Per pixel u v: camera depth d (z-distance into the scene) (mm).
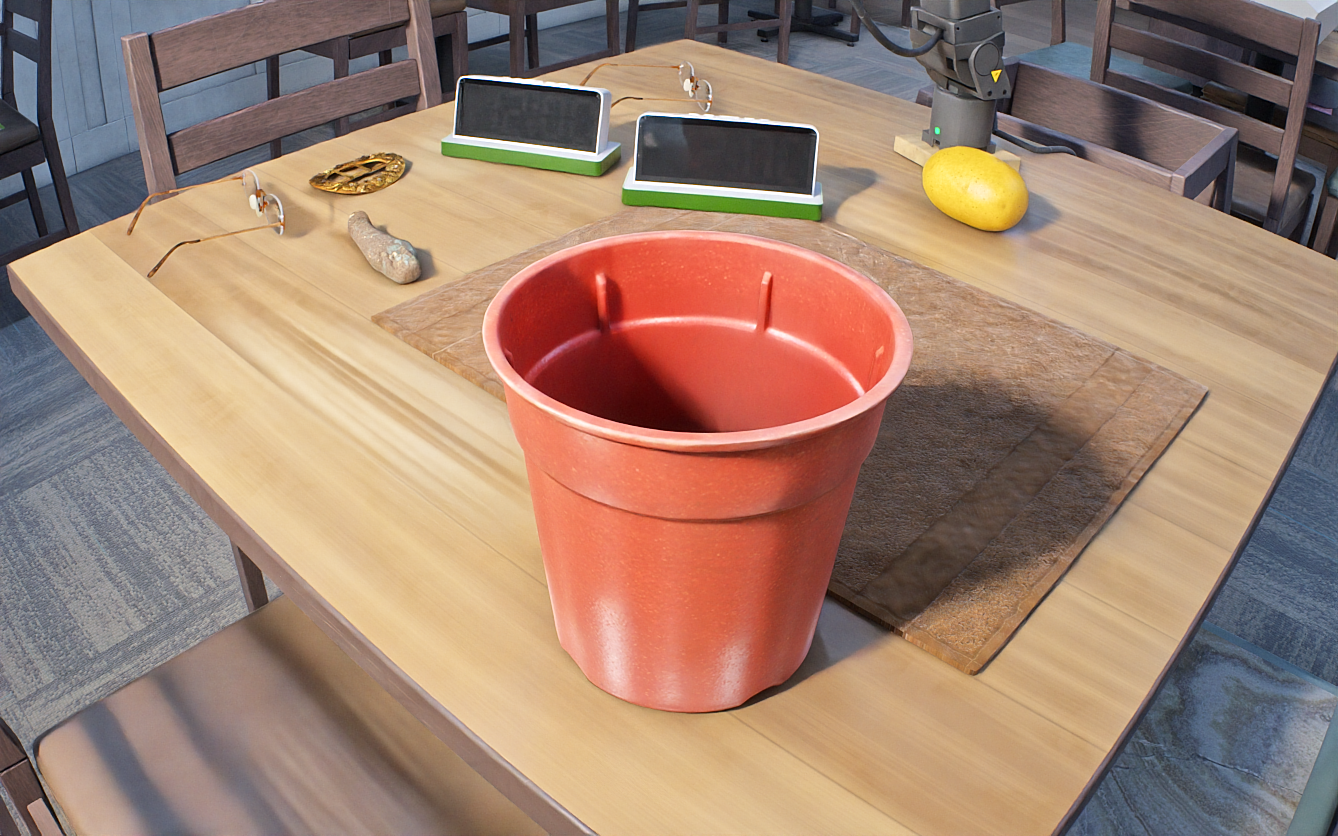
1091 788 435
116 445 1834
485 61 3857
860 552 551
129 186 2872
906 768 442
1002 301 786
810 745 452
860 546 555
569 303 473
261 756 753
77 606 1487
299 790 731
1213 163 1241
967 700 475
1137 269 861
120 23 2875
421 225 861
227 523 569
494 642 494
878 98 1193
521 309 444
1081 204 970
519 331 445
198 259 807
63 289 765
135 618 1482
